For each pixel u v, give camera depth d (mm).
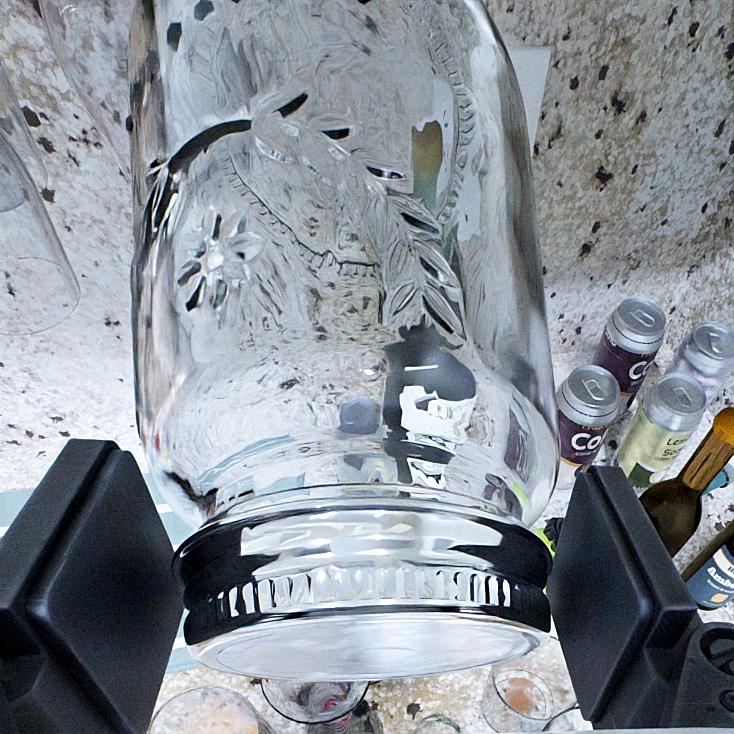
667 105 474
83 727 70
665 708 68
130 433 561
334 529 74
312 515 74
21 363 470
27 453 536
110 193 390
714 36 440
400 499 74
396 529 75
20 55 319
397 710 513
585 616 93
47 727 64
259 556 75
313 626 77
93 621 69
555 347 679
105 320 464
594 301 637
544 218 525
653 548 78
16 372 475
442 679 529
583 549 92
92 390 514
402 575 75
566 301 622
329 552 75
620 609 79
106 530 73
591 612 90
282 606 74
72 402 517
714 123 503
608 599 83
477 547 81
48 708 63
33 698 60
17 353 462
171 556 95
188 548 82
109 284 441
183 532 529
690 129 499
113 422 551
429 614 77
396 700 516
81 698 69
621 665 81
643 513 84
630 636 76
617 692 85
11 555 61
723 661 71
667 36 428
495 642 105
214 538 79
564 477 595
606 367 594
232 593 77
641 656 77
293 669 117
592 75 433
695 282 657
